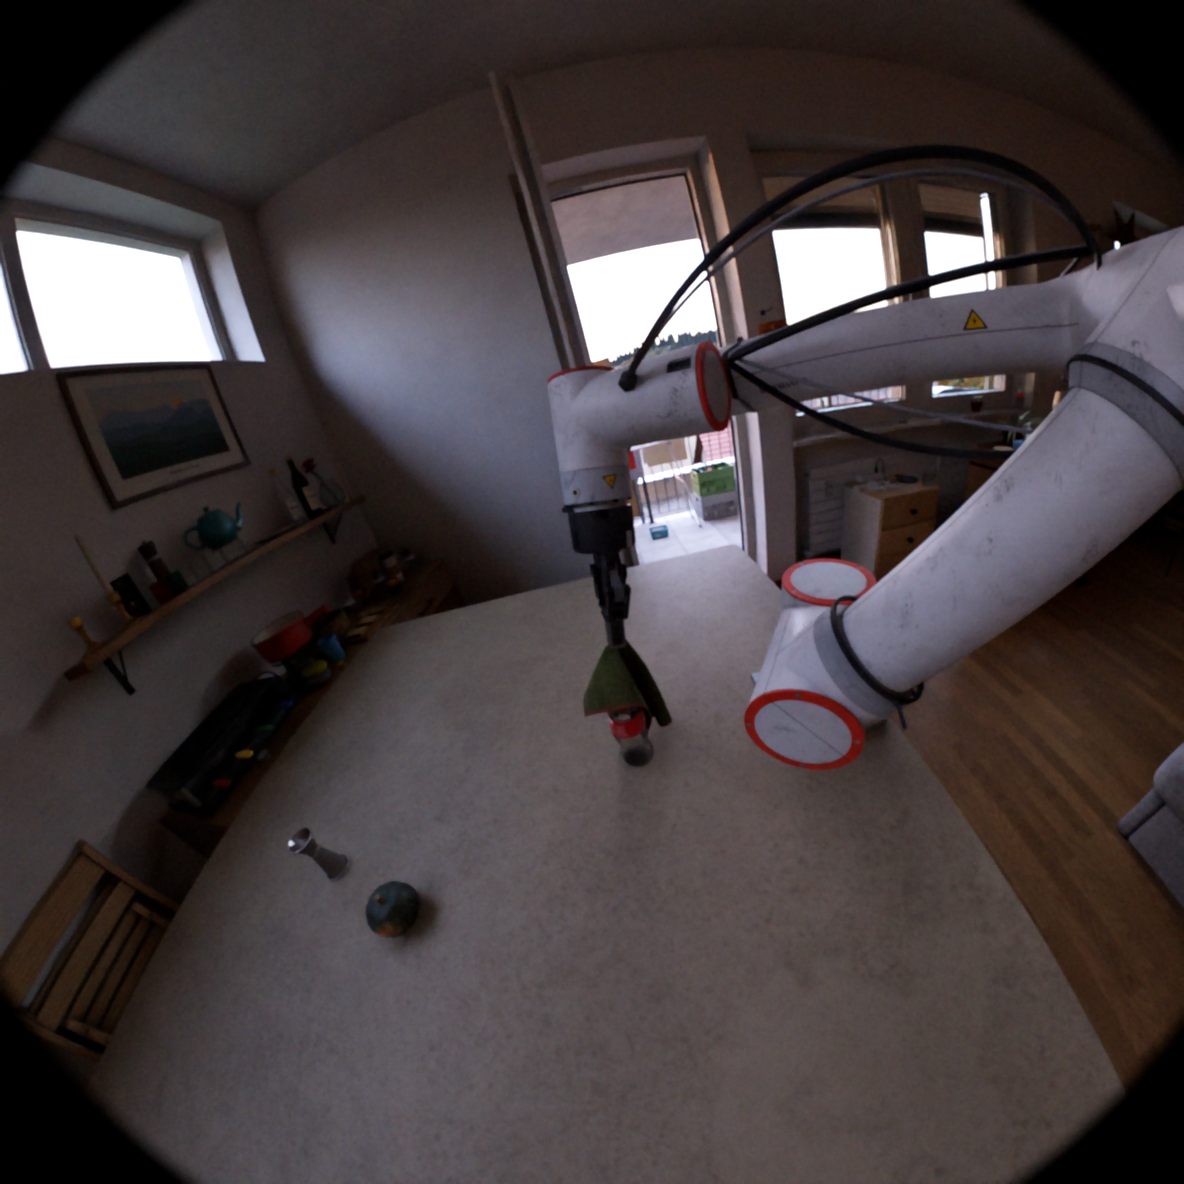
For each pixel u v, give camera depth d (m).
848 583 0.399
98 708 0.538
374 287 1.361
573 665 0.761
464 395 1.660
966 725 1.114
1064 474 0.129
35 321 0.370
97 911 0.339
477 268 1.370
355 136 0.936
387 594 1.673
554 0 0.541
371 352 1.515
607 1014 0.253
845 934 0.260
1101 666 0.991
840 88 0.866
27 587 0.397
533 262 1.451
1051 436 0.136
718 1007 0.239
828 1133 0.122
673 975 0.275
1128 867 0.451
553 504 1.960
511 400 1.686
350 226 1.194
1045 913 0.518
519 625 0.967
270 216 1.086
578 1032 0.242
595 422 0.329
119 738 0.575
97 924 0.314
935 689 1.304
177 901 0.560
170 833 0.627
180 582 0.860
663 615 0.839
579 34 0.718
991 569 0.174
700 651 0.698
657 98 0.980
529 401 1.693
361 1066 0.207
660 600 0.899
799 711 0.302
